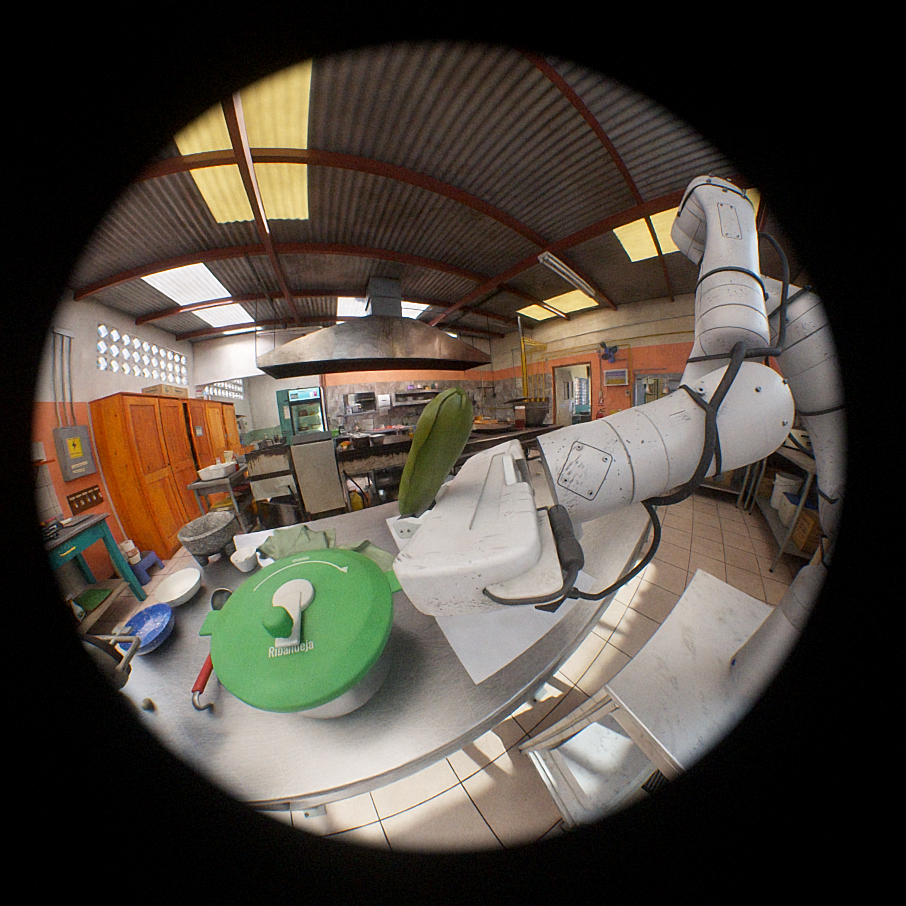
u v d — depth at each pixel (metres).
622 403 2.885
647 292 1.834
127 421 0.800
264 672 0.097
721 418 0.062
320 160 0.491
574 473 0.108
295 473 1.983
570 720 0.170
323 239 1.297
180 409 1.648
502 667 0.208
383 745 0.105
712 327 0.076
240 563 0.364
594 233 1.013
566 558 0.068
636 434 0.096
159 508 1.117
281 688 0.090
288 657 0.120
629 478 0.095
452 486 0.176
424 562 0.084
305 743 0.086
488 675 0.199
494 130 0.433
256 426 5.284
